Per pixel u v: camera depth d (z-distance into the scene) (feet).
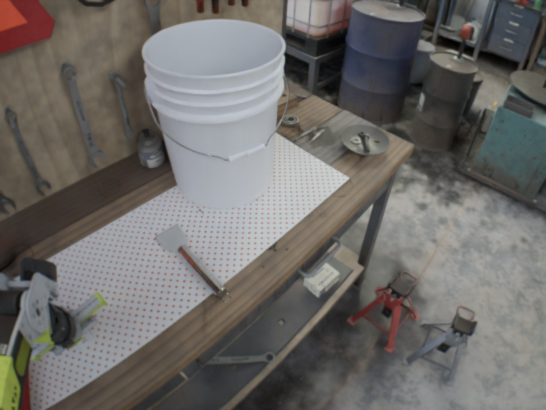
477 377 3.653
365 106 8.811
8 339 0.556
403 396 3.408
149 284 1.763
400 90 8.770
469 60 8.033
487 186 7.384
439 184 7.286
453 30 7.337
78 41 2.004
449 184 7.320
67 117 2.096
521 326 4.384
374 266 5.289
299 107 3.877
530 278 5.231
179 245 2.037
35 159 1.920
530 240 6.038
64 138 2.114
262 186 2.601
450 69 7.413
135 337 1.432
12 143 1.723
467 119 9.882
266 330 3.486
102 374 1.158
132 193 2.376
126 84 2.480
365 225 6.055
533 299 4.837
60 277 1.563
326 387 3.440
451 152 8.370
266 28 2.572
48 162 2.028
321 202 2.690
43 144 1.960
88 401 0.971
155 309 1.630
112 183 2.407
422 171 7.607
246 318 2.076
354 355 3.899
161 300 1.694
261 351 3.235
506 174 7.240
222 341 1.904
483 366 3.805
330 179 2.937
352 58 8.516
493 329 4.355
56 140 2.055
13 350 0.521
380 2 9.106
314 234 2.406
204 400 2.547
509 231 6.229
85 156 2.322
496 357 3.926
